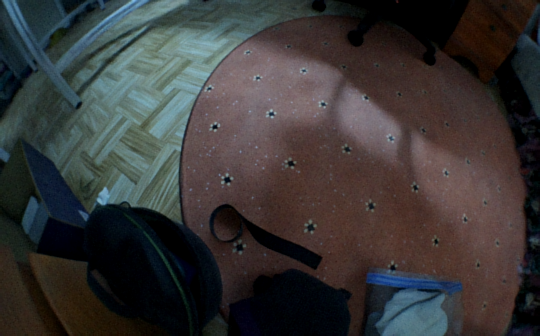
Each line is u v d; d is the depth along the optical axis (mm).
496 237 377
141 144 498
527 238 337
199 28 748
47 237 219
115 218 214
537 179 374
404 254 384
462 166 478
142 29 801
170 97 567
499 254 352
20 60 814
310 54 645
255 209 427
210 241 398
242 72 598
